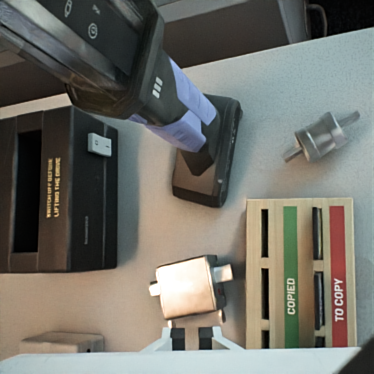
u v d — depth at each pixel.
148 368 0.185
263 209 0.326
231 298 0.345
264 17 0.437
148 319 0.373
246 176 0.353
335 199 0.302
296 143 0.340
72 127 0.341
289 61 0.352
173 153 0.385
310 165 0.333
